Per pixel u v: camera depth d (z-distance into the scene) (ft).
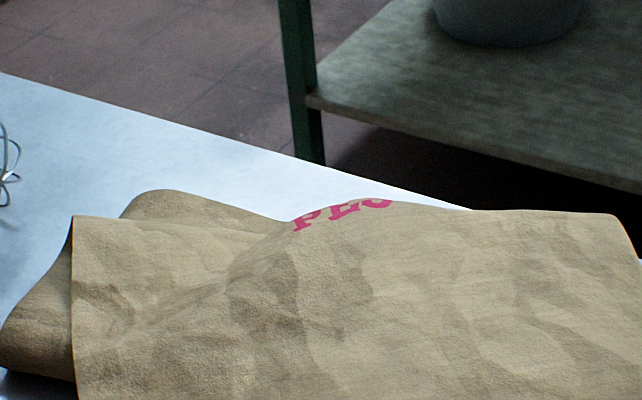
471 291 1.334
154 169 1.707
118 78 7.673
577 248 1.404
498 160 6.549
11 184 1.706
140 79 7.638
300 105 6.195
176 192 1.587
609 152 5.475
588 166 5.397
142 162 1.725
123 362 1.292
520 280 1.352
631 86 5.935
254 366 1.271
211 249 1.450
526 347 1.264
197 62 7.763
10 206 1.660
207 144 1.750
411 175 6.500
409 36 6.559
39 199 1.668
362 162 6.644
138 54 7.922
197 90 7.461
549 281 1.354
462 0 6.196
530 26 6.232
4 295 1.498
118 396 1.276
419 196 1.599
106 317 1.360
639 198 6.156
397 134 6.851
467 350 1.264
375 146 6.767
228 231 1.481
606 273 1.385
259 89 7.407
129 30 8.224
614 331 1.293
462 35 6.409
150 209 1.568
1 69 7.908
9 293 1.500
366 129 6.923
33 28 8.373
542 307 1.320
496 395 1.213
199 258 1.440
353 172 6.570
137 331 1.326
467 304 1.319
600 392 1.212
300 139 6.343
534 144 5.580
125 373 1.286
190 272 1.426
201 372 1.272
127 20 8.354
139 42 8.064
